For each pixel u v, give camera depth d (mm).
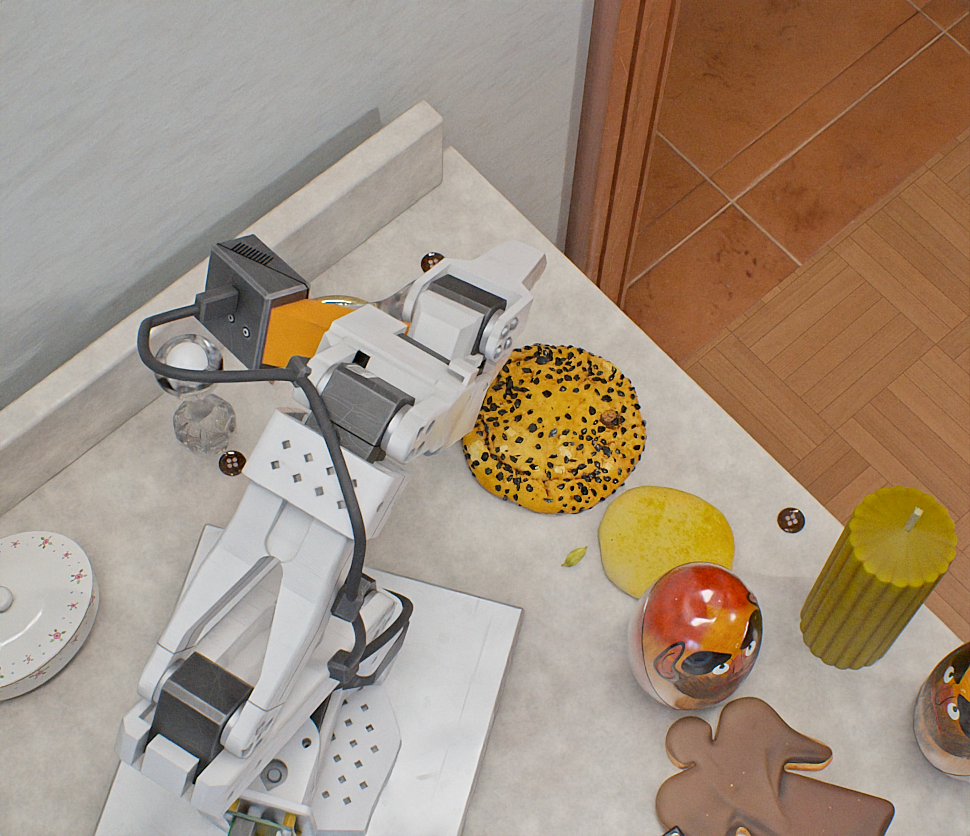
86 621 998
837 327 2076
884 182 2146
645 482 1059
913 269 2104
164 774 785
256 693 767
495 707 995
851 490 2004
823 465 2014
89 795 989
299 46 981
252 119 1002
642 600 945
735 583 928
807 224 2124
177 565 1038
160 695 774
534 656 1020
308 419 754
